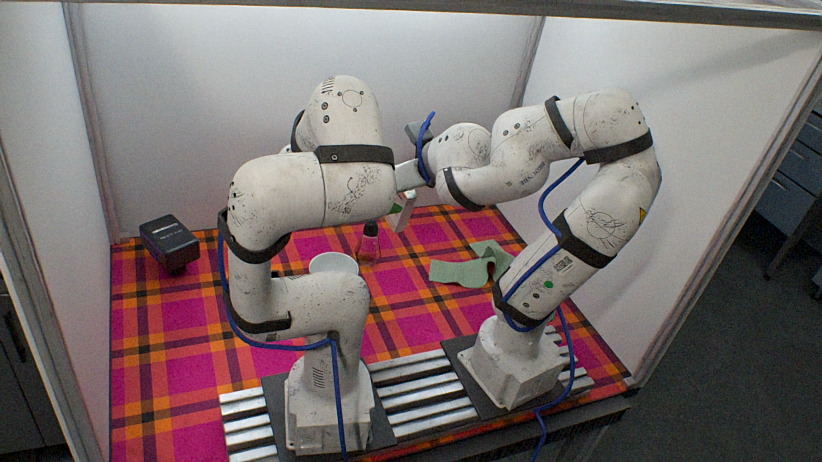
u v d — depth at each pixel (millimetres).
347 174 585
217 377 979
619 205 648
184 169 1174
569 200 1251
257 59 1091
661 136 996
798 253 3287
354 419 817
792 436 2202
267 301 666
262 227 570
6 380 1427
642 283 1077
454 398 1001
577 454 1233
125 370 960
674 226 992
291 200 564
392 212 973
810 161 2719
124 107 1052
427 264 1304
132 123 1076
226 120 1143
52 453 1710
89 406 741
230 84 1101
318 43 1117
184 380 964
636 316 1101
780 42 780
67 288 698
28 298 491
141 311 1067
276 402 905
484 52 1271
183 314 1078
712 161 906
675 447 2083
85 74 973
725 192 891
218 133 1154
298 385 848
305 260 1251
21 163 548
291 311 702
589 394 1075
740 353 2537
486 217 1490
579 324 1223
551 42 1244
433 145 875
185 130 1124
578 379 1056
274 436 858
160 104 1074
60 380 566
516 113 782
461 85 1302
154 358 989
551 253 695
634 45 1028
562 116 730
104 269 1058
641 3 543
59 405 581
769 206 2946
